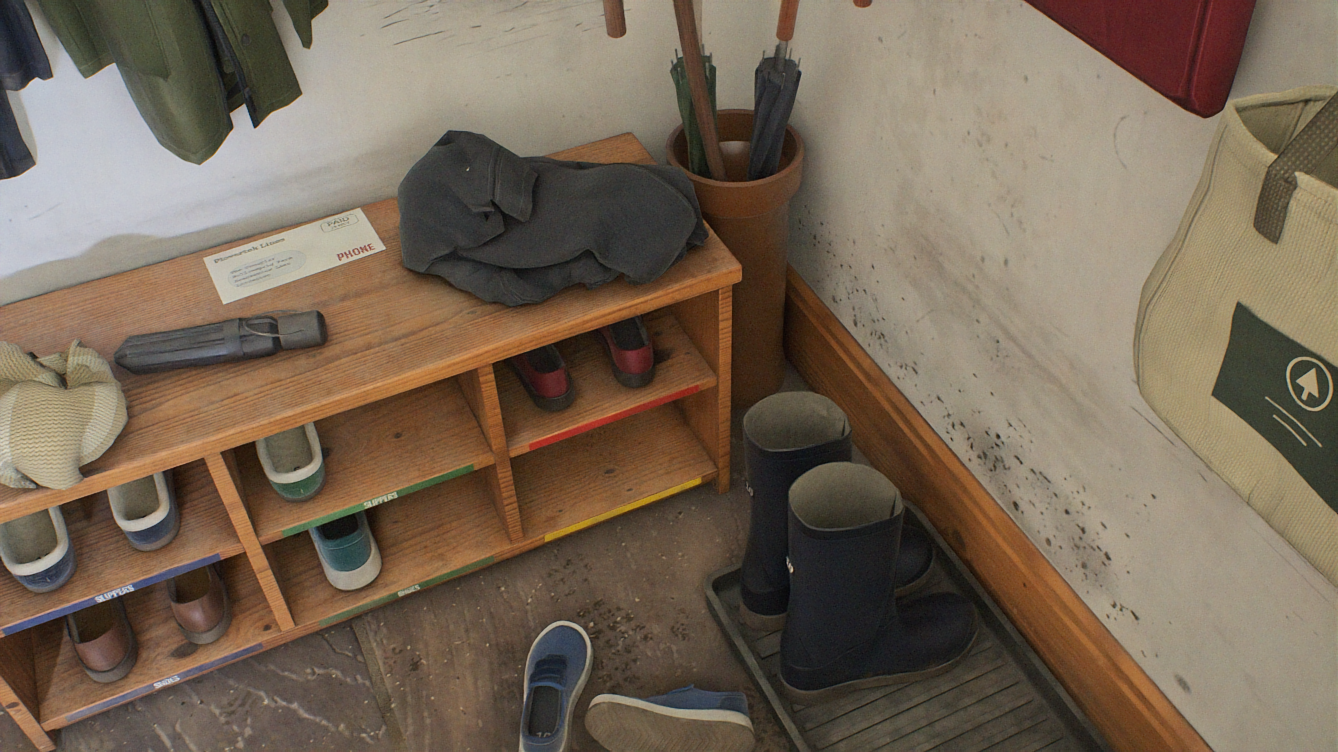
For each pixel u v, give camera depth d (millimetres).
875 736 1578
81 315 1527
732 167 1879
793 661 1536
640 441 1902
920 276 1638
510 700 1646
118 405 1357
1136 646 1446
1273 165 854
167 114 1394
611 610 1747
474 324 1495
